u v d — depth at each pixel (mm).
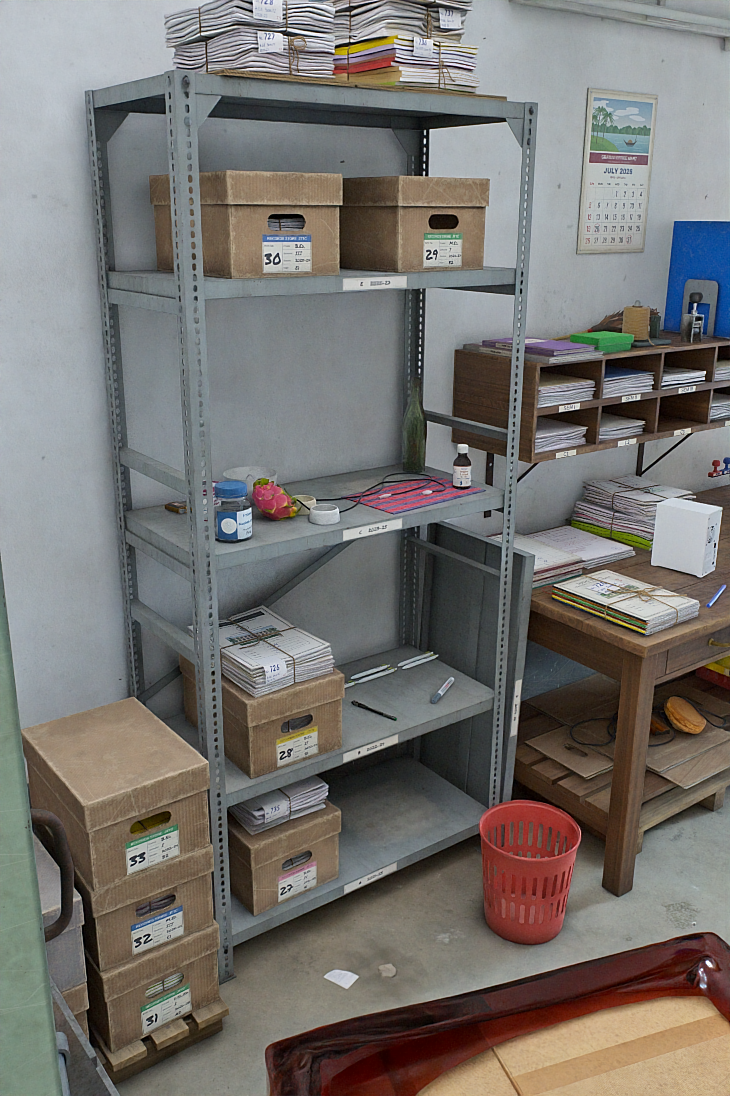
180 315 1901
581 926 2571
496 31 2670
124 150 2172
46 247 2128
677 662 2572
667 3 3012
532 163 2287
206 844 2076
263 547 2131
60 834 851
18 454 2208
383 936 2533
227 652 2335
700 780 2821
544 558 2842
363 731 2520
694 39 3120
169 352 2356
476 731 2939
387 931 2550
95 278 2207
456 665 2973
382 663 2901
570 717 3145
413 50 2072
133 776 1966
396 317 2720
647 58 3022
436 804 2885
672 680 3436
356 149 2511
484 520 3124
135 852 1972
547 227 2961
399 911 2623
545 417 2979
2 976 372
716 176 3351
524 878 2679
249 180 1910
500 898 2483
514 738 2794
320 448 2684
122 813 1924
